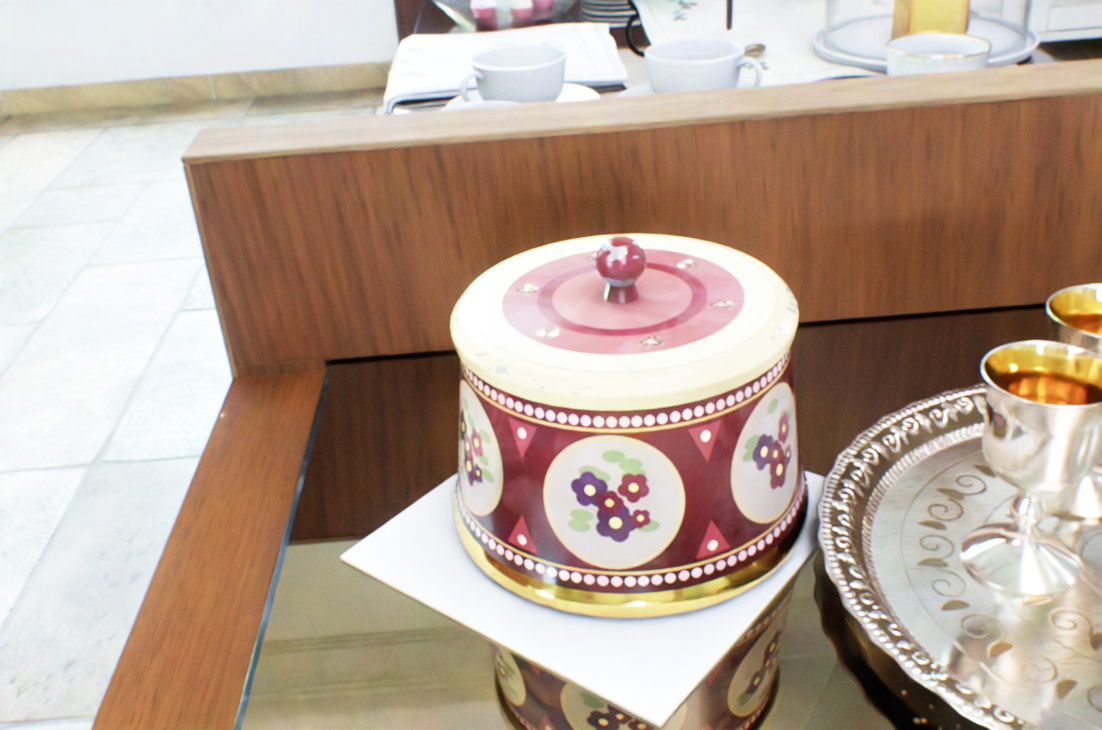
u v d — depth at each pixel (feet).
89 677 3.885
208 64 10.195
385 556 1.693
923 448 1.831
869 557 1.613
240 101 10.210
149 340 6.113
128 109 10.215
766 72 3.860
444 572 1.652
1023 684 1.390
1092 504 1.662
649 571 1.500
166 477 4.935
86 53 10.097
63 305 6.586
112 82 10.195
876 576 1.579
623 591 1.511
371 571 1.664
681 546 1.492
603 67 3.909
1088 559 1.583
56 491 4.895
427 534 1.733
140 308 6.479
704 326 1.497
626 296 1.570
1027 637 1.459
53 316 6.463
